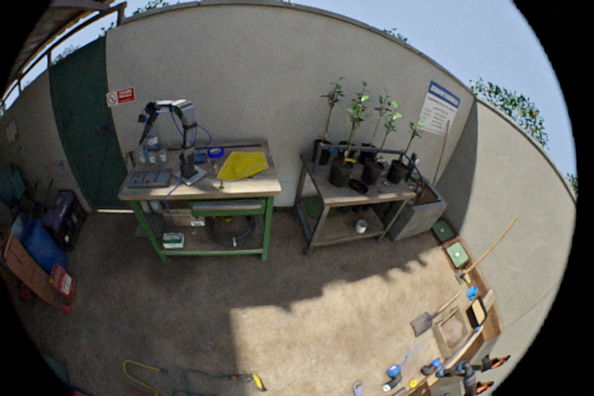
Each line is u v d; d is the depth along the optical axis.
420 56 1.204
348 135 1.687
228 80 1.199
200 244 1.453
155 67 0.981
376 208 2.250
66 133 0.962
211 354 0.930
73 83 0.739
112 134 1.182
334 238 1.670
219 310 1.227
